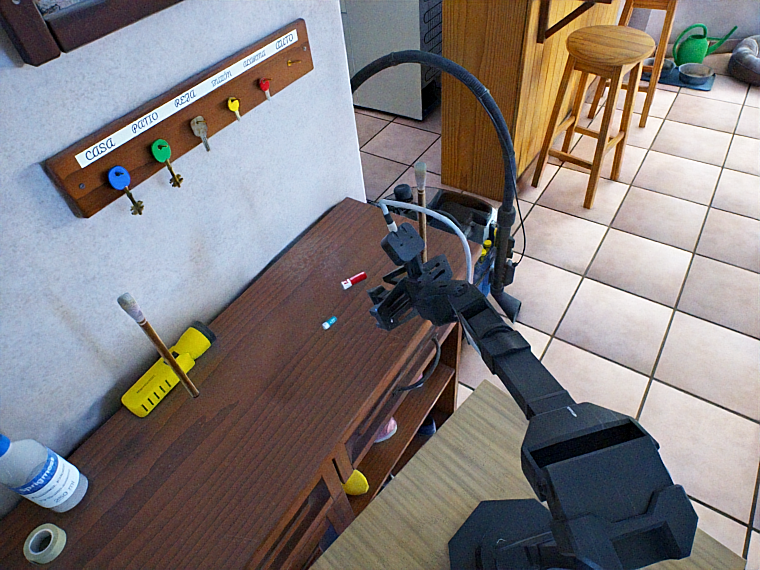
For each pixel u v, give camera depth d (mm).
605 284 1868
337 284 892
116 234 658
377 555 742
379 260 925
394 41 2515
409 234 672
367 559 740
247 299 886
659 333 1695
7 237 545
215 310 877
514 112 1915
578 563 414
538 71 1918
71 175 564
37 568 605
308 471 661
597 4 2293
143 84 612
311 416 717
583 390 1575
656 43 3017
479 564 675
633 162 2369
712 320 1712
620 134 2075
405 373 866
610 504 354
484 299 596
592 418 410
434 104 2866
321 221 1018
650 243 1991
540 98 2074
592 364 1636
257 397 746
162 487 663
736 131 2474
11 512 656
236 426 716
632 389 1561
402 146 2639
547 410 435
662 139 2479
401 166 2513
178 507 643
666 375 1584
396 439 1141
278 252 968
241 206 836
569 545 345
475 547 730
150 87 621
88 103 565
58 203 579
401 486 810
